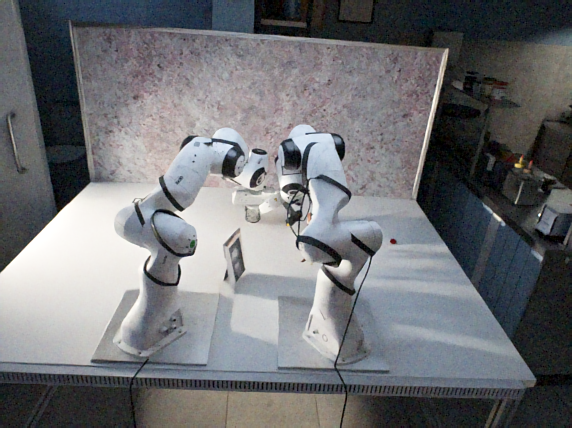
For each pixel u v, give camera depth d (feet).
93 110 6.997
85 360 3.958
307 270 5.548
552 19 13.130
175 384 3.909
